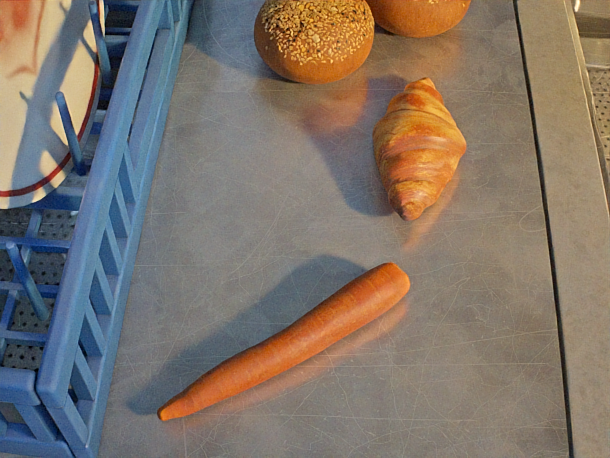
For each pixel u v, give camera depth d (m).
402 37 0.687
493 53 0.678
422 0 0.646
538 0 0.725
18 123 0.530
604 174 0.633
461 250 0.563
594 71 0.817
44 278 0.835
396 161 0.568
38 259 0.848
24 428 0.455
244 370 0.487
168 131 0.622
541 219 0.579
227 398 0.498
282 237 0.567
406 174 0.565
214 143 0.616
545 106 0.647
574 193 0.596
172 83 0.639
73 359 0.419
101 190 0.463
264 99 0.643
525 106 0.643
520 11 0.715
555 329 0.528
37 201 0.556
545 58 0.680
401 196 0.558
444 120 0.586
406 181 0.563
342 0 0.622
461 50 0.680
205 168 0.602
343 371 0.510
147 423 0.487
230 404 0.495
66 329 0.411
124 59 0.525
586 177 0.605
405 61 0.670
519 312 0.535
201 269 0.551
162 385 0.502
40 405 0.424
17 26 0.542
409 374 0.509
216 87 0.650
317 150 0.613
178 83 0.652
